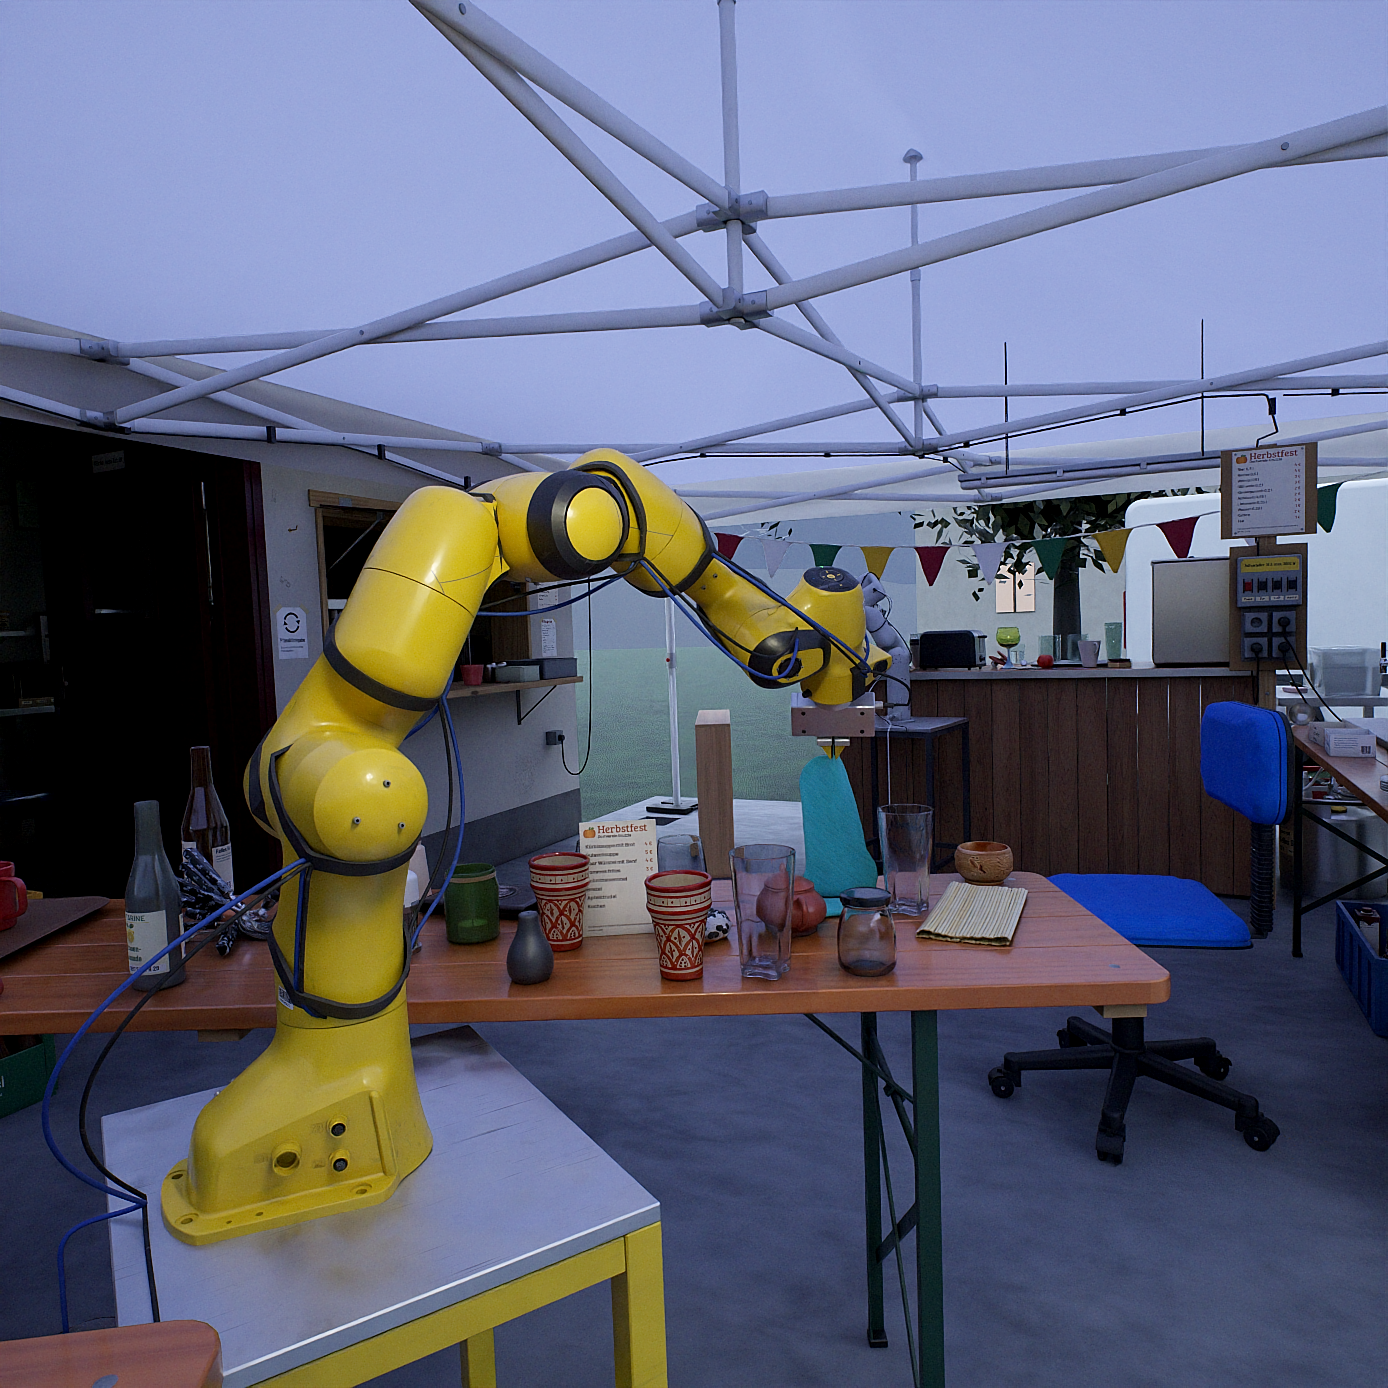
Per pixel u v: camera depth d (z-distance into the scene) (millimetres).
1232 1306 1682
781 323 2305
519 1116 962
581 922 1293
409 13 2192
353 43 2207
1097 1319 1663
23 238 2408
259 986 1192
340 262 2899
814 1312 1705
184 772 3852
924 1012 1136
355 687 875
